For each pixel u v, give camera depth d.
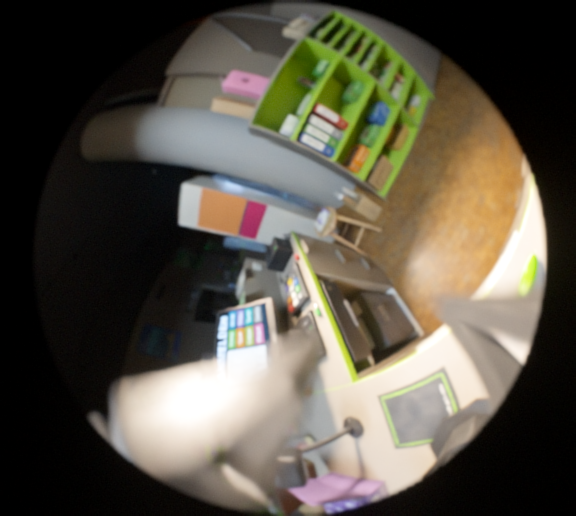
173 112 0.769
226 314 0.605
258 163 1.432
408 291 0.958
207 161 1.333
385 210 1.302
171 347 3.203
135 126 0.611
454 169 0.557
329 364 0.435
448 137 0.503
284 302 0.905
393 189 1.209
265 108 0.859
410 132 0.833
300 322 0.643
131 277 2.854
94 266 1.273
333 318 0.526
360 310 0.825
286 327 0.781
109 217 1.575
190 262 6.262
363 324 0.751
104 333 1.359
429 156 0.766
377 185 1.205
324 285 0.675
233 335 0.519
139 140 0.768
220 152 1.249
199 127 0.980
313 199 1.988
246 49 0.403
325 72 0.510
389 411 0.179
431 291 0.768
